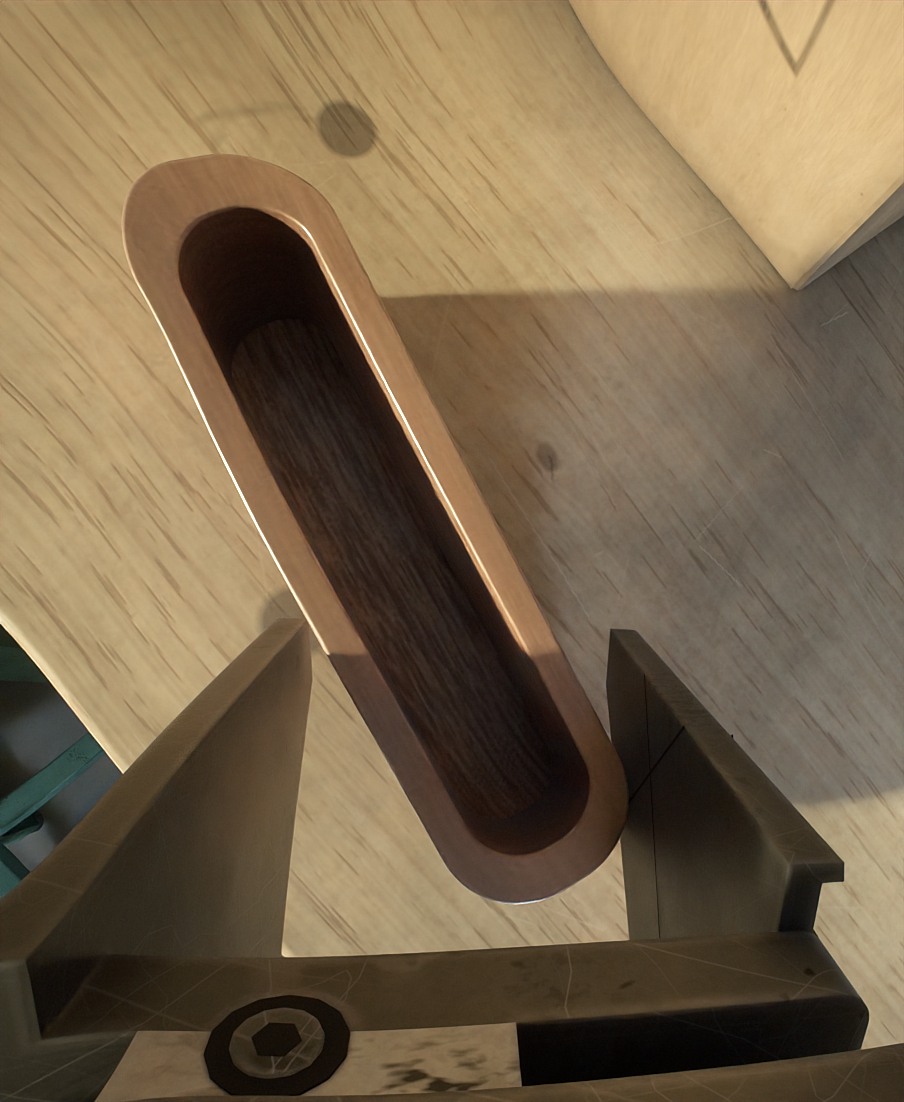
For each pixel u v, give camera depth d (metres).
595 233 0.144
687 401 0.148
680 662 0.147
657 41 0.131
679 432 0.148
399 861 0.132
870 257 0.161
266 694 0.087
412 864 0.133
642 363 0.146
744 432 0.152
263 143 0.127
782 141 0.126
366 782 0.131
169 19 0.124
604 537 0.143
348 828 0.130
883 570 0.160
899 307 0.163
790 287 0.154
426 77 0.135
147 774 0.057
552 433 0.141
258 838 0.083
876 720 0.159
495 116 0.138
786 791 0.153
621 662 0.111
